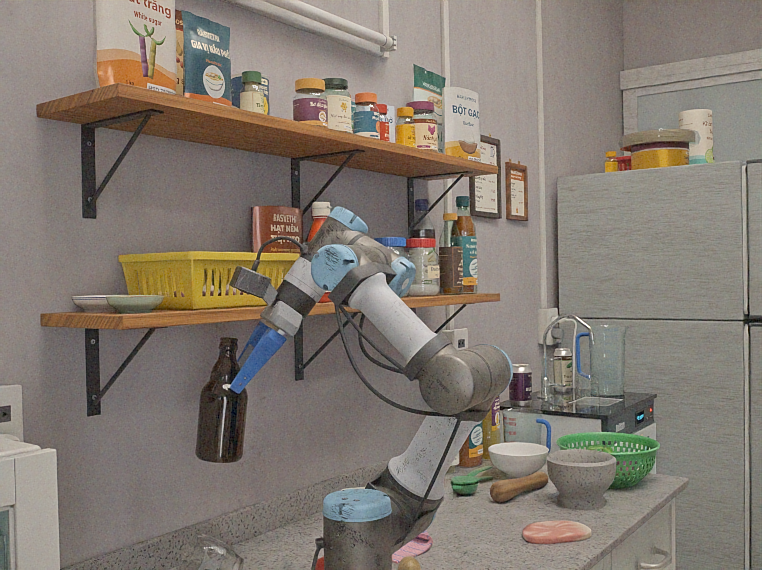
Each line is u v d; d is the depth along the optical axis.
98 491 1.284
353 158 1.685
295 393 1.675
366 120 1.611
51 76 1.222
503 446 2.037
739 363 2.375
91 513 1.273
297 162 1.677
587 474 1.656
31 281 1.193
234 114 1.252
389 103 1.966
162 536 1.372
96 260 1.286
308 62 1.718
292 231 1.545
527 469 1.909
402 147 1.636
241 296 1.295
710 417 2.427
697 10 3.221
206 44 1.260
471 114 1.938
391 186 1.970
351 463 1.829
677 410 2.485
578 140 2.970
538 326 2.658
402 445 1.999
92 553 1.273
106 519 1.295
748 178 2.353
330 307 1.442
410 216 2.027
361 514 0.996
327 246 1.033
